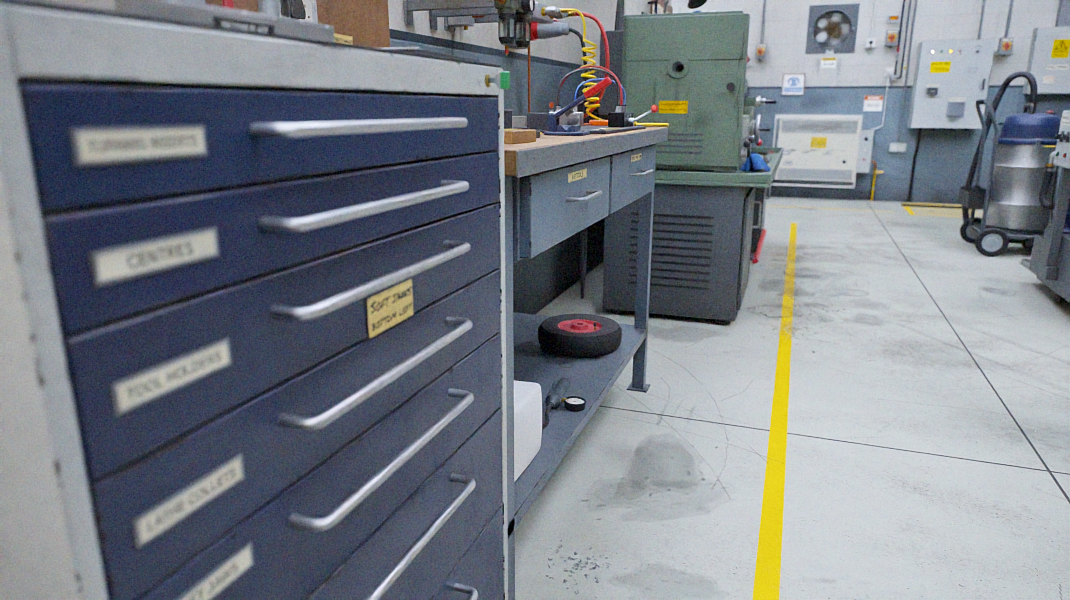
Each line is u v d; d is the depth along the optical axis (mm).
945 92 6750
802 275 4113
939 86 6755
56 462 434
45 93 407
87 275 442
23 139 398
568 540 1597
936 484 1838
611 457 1975
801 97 7412
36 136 405
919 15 6887
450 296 925
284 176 604
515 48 2771
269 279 597
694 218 3081
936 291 3764
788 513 1705
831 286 3863
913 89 6986
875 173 7297
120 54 449
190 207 512
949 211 6653
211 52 518
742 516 1693
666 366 2668
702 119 2950
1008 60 6731
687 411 2275
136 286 476
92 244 443
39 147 407
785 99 7468
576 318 2276
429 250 859
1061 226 3285
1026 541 1598
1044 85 6567
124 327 470
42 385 421
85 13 429
